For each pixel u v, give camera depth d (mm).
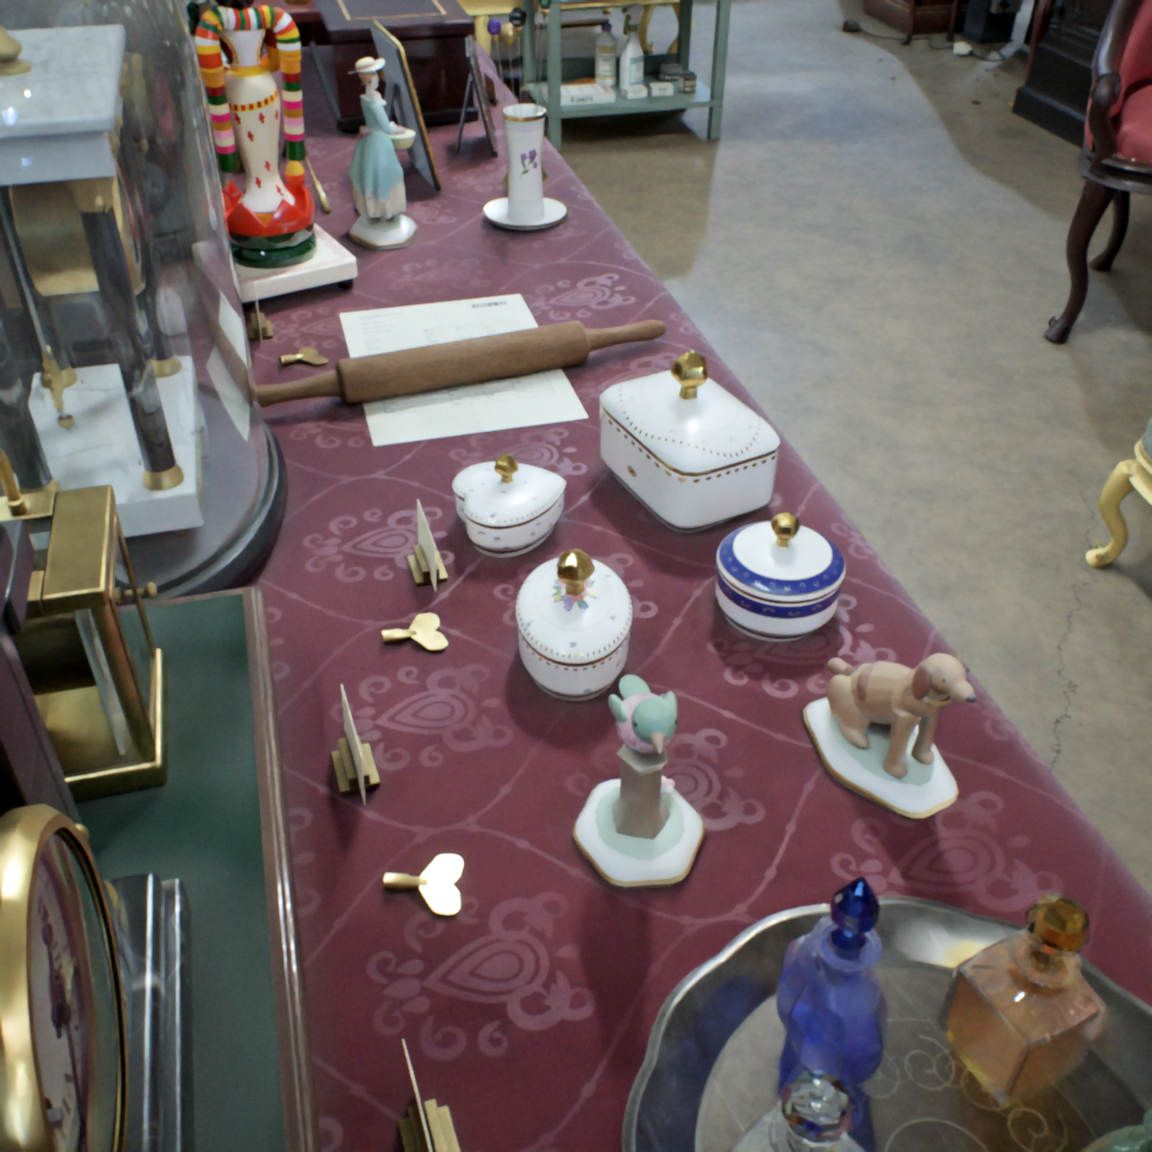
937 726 683
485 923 584
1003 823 626
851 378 2633
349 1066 524
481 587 797
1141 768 1701
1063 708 1799
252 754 592
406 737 685
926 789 639
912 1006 529
